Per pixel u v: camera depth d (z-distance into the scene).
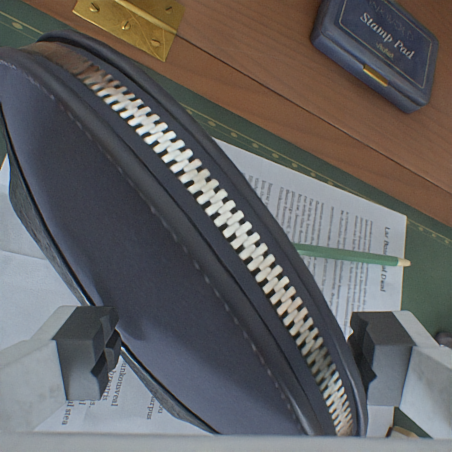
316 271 0.210
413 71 0.254
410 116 0.272
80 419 0.146
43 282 0.149
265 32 0.223
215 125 0.196
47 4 0.168
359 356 0.093
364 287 0.224
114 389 0.154
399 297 0.235
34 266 0.148
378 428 0.211
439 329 0.247
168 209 0.060
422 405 0.080
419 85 0.254
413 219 0.254
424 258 0.252
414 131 0.271
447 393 0.074
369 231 0.233
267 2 0.228
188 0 0.203
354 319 0.095
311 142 0.225
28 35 0.162
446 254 0.263
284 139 0.216
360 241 0.228
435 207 0.267
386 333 0.084
